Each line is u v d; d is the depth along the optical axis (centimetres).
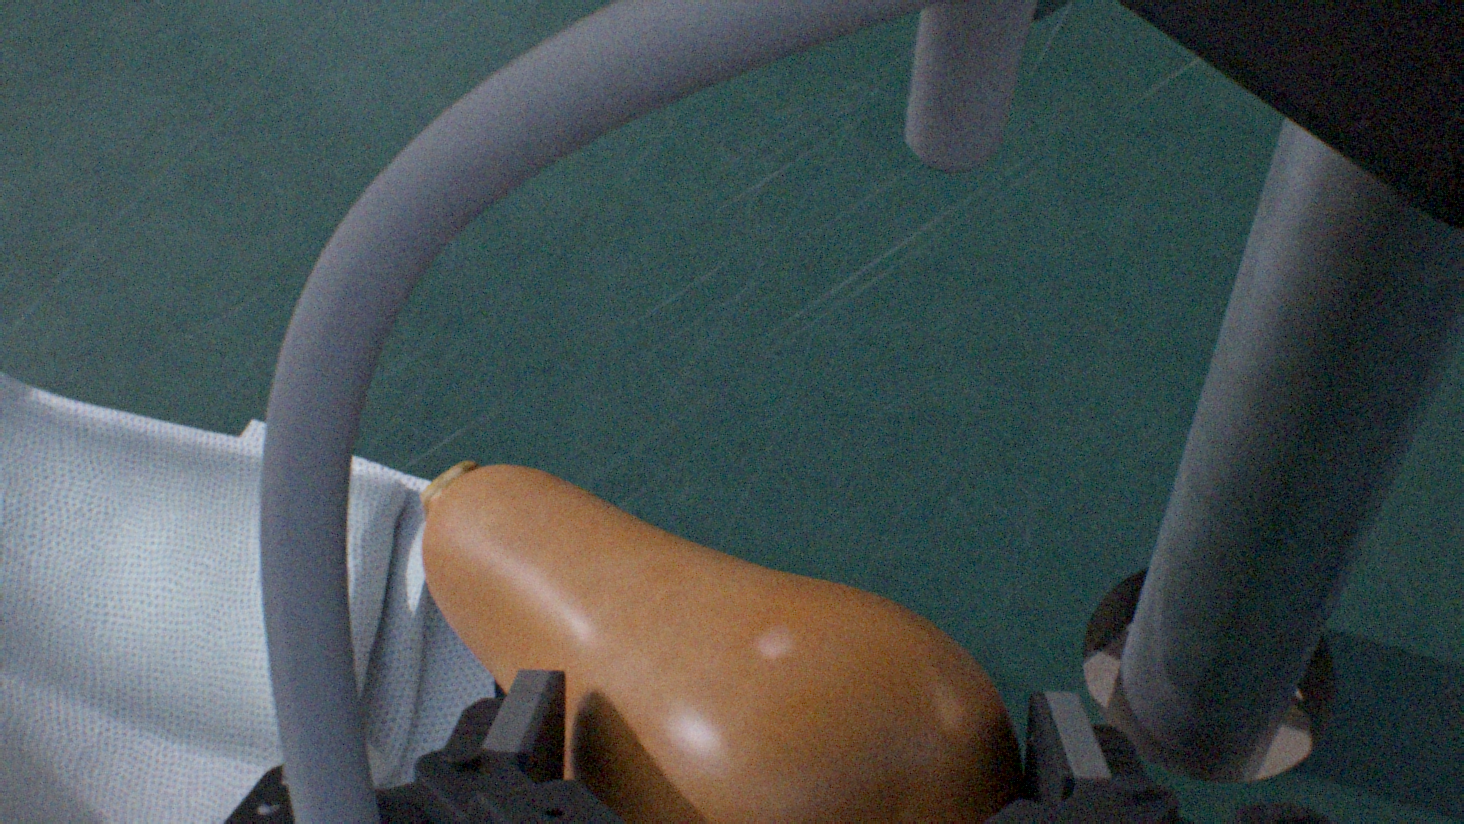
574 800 21.7
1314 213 28.0
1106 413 45.6
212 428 45.6
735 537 43.6
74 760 38.4
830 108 52.0
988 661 41.6
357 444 45.3
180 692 40.0
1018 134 51.3
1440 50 22.7
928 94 9.0
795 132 51.4
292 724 11.2
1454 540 43.3
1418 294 28.2
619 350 46.9
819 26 7.7
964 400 45.9
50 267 48.8
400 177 9.4
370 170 50.7
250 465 44.5
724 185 50.3
